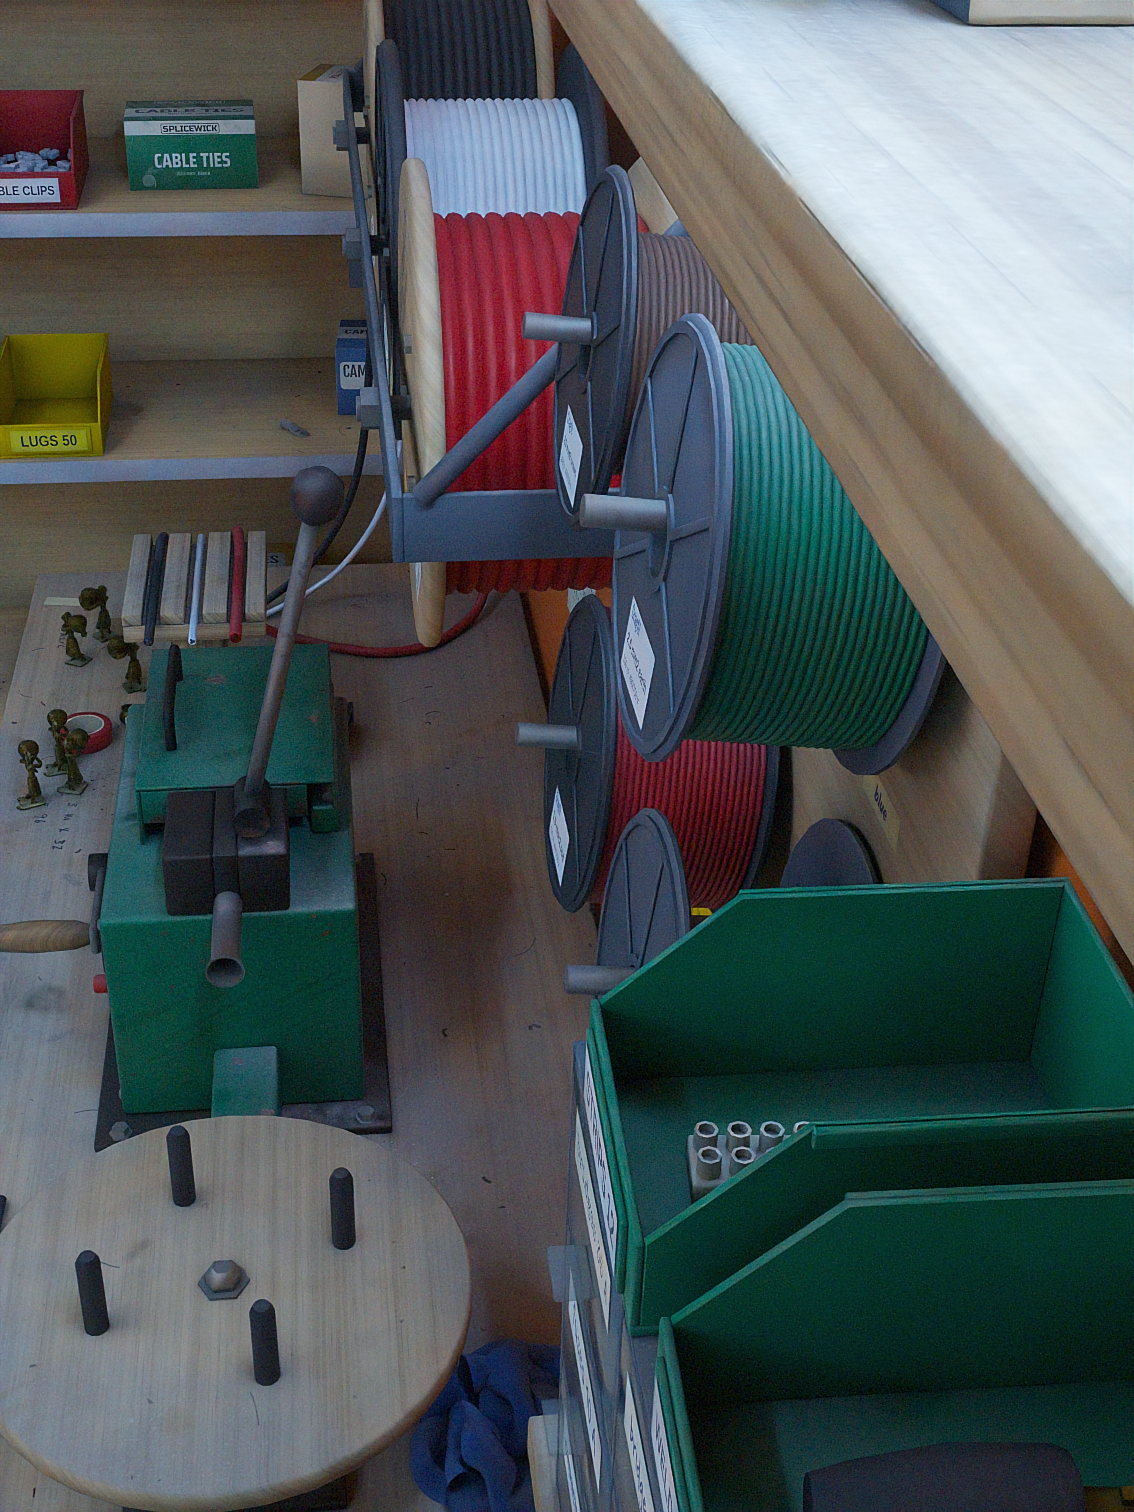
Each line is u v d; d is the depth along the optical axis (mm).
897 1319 495
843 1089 613
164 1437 1084
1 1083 1533
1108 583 104
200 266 2559
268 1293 1176
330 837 1490
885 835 750
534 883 1787
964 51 215
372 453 2345
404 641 2186
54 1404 1101
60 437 2293
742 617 620
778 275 174
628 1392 535
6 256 2521
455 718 2042
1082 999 579
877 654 633
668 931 740
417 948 1698
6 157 2257
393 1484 1221
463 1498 1214
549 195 1384
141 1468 1066
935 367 132
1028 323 136
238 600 1826
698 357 643
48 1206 1234
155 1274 1187
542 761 1972
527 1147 1487
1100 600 105
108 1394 1108
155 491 2721
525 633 2210
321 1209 1238
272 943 1421
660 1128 596
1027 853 642
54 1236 1212
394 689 2091
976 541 124
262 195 2227
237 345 2623
